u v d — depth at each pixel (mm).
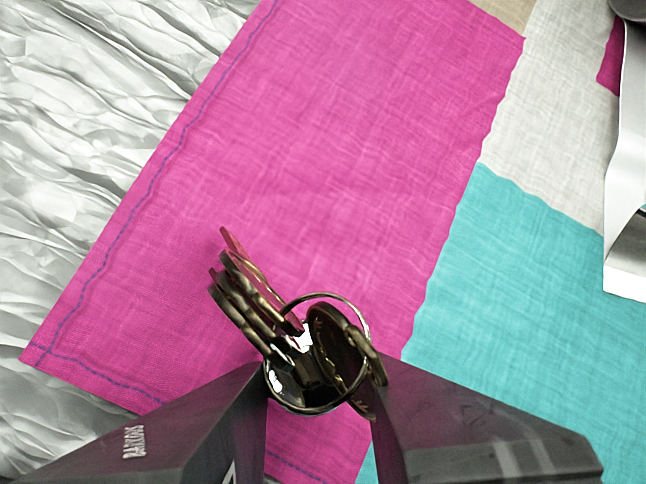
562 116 270
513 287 232
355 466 192
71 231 190
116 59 215
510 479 66
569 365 228
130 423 98
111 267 189
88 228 192
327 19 247
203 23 230
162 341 187
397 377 118
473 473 67
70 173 196
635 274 252
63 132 200
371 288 214
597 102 279
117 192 199
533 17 285
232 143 216
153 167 204
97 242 190
